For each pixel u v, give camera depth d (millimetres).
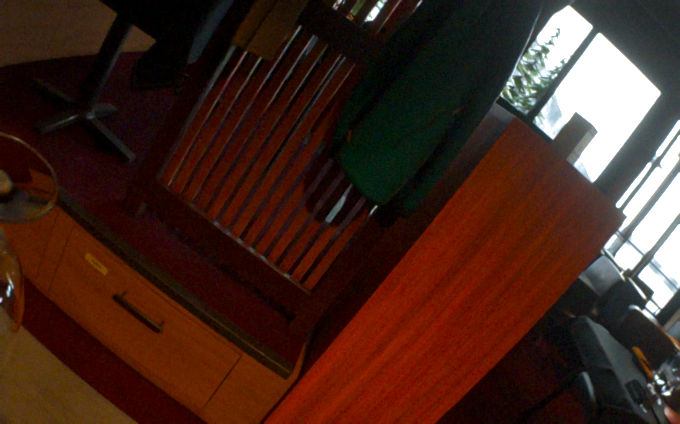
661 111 4152
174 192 1477
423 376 1339
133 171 1704
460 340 1291
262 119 3109
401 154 1174
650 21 3883
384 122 1183
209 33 1375
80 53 2154
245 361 1401
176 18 1214
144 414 1367
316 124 3840
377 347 1329
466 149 1380
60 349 1336
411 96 1155
